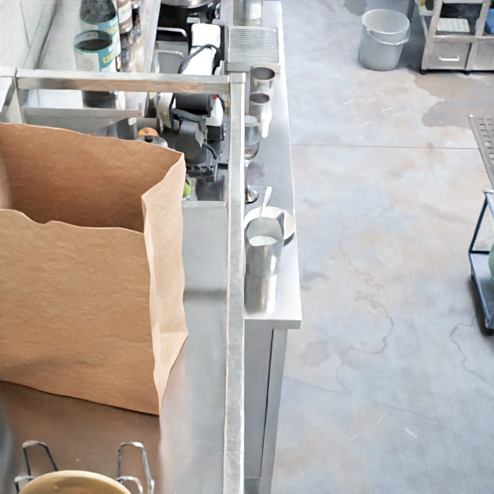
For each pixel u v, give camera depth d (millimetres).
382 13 4180
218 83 1271
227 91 1282
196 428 1124
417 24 4525
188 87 1277
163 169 1022
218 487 1062
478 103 3985
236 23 2777
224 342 1234
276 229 1904
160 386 1151
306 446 2577
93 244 912
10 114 1311
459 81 4122
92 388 1116
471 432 2634
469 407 2703
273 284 1908
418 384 2763
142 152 1011
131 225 1110
